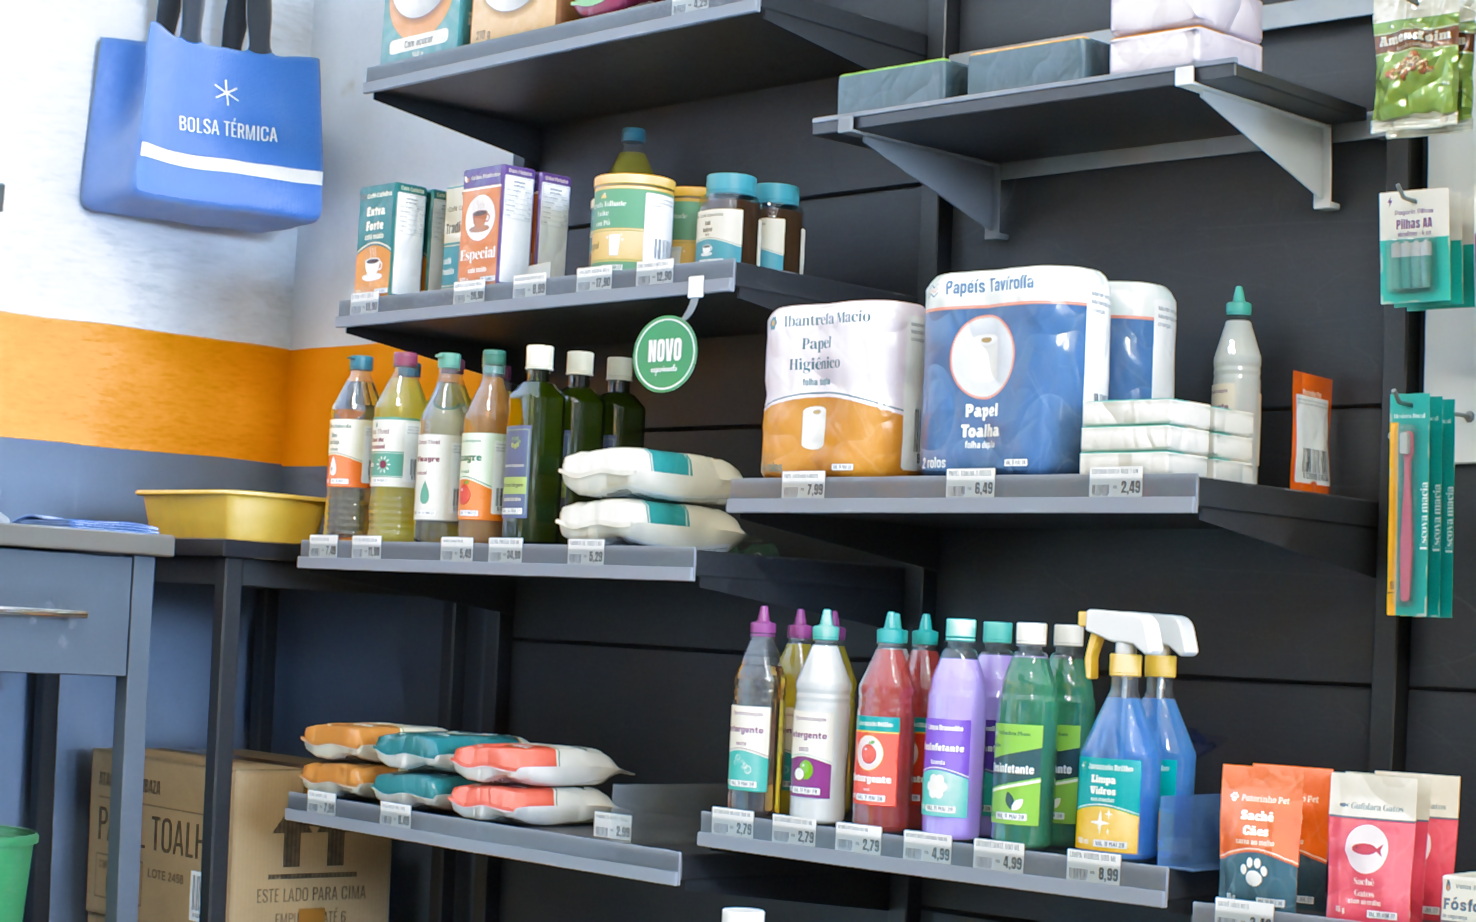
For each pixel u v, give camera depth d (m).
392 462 3.280
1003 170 3.016
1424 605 2.423
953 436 2.592
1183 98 2.573
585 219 3.610
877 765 2.605
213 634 3.445
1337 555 2.535
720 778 3.315
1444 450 2.474
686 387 3.425
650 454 2.951
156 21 3.959
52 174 3.890
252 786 3.542
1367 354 2.642
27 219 3.858
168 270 4.045
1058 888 2.401
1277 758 2.684
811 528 2.903
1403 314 2.583
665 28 3.013
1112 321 2.603
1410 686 2.572
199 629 4.081
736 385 3.353
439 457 3.207
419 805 3.197
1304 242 2.711
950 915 3.006
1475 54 2.558
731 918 2.688
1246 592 2.733
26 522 3.378
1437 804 2.216
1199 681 2.769
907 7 3.177
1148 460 2.405
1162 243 2.855
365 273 3.417
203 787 3.576
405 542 3.220
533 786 3.103
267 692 4.093
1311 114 2.619
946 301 2.612
